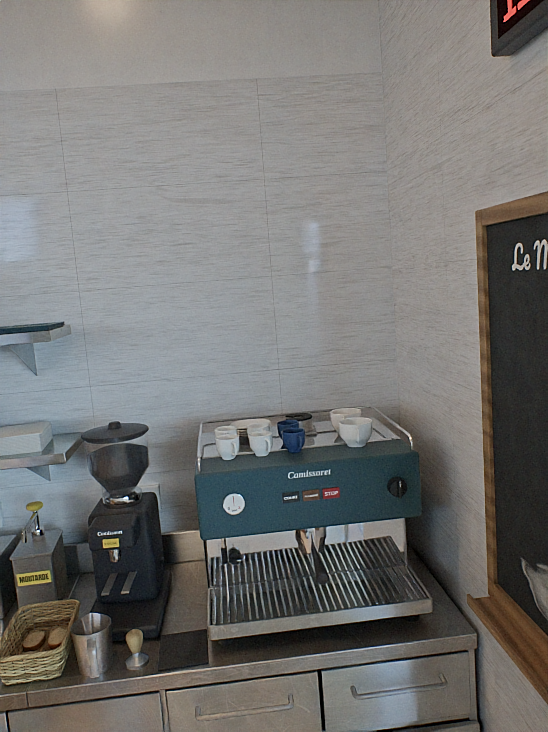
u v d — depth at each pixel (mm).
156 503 1849
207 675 1494
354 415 1765
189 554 2076
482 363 1355
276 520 1562
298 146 1977
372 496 1578
